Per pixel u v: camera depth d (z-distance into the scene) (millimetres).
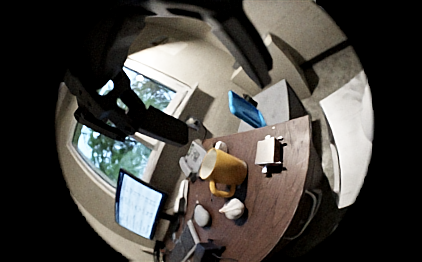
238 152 291
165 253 185
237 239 105
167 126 65
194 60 892
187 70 835
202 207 262
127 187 323
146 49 686
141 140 597
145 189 362
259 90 980
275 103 468
